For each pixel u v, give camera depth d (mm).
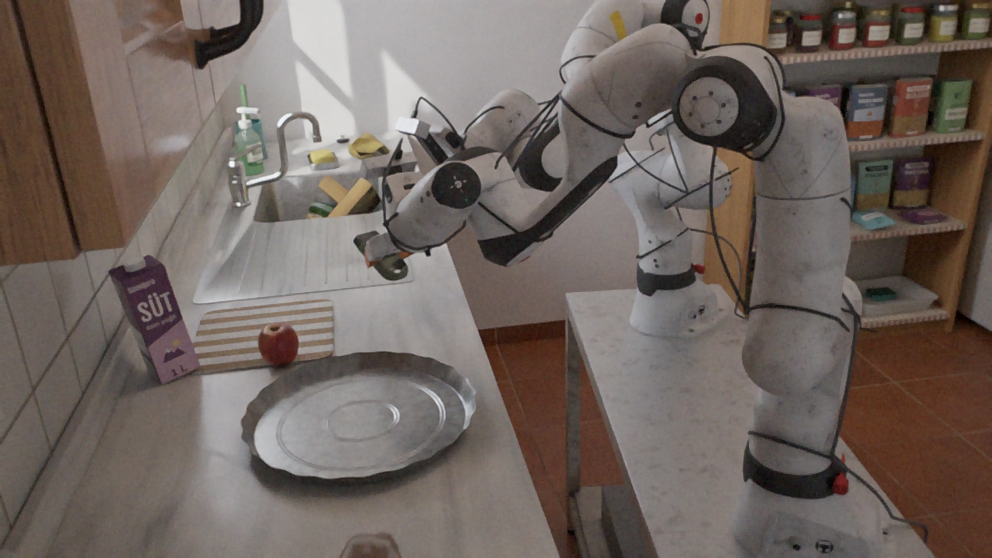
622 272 3332
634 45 1048
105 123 345
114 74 366
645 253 1778
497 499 1054
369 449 1162
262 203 2347
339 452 1159
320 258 1843
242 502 1072
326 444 1178
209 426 1240
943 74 3159
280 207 2469
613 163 1140
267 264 1824
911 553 1184
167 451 1186
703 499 1310
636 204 1747
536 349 3306
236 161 2176
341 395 1299
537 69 2964
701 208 1699
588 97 1084
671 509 1291
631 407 1561
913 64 3164
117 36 378
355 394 1300
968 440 2632
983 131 2991
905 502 2375
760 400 1149
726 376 1649
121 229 352
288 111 2882
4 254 344
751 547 1195
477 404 1263
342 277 1737
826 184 987
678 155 1671
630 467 1393
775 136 990
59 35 318
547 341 3364
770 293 1039
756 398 1159
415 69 2896
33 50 319
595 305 1975
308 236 1974
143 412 1286
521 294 3298
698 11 1528
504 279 3261
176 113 488
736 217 3023
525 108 1485
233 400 1306
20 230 341
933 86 3073
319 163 2510
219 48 574
